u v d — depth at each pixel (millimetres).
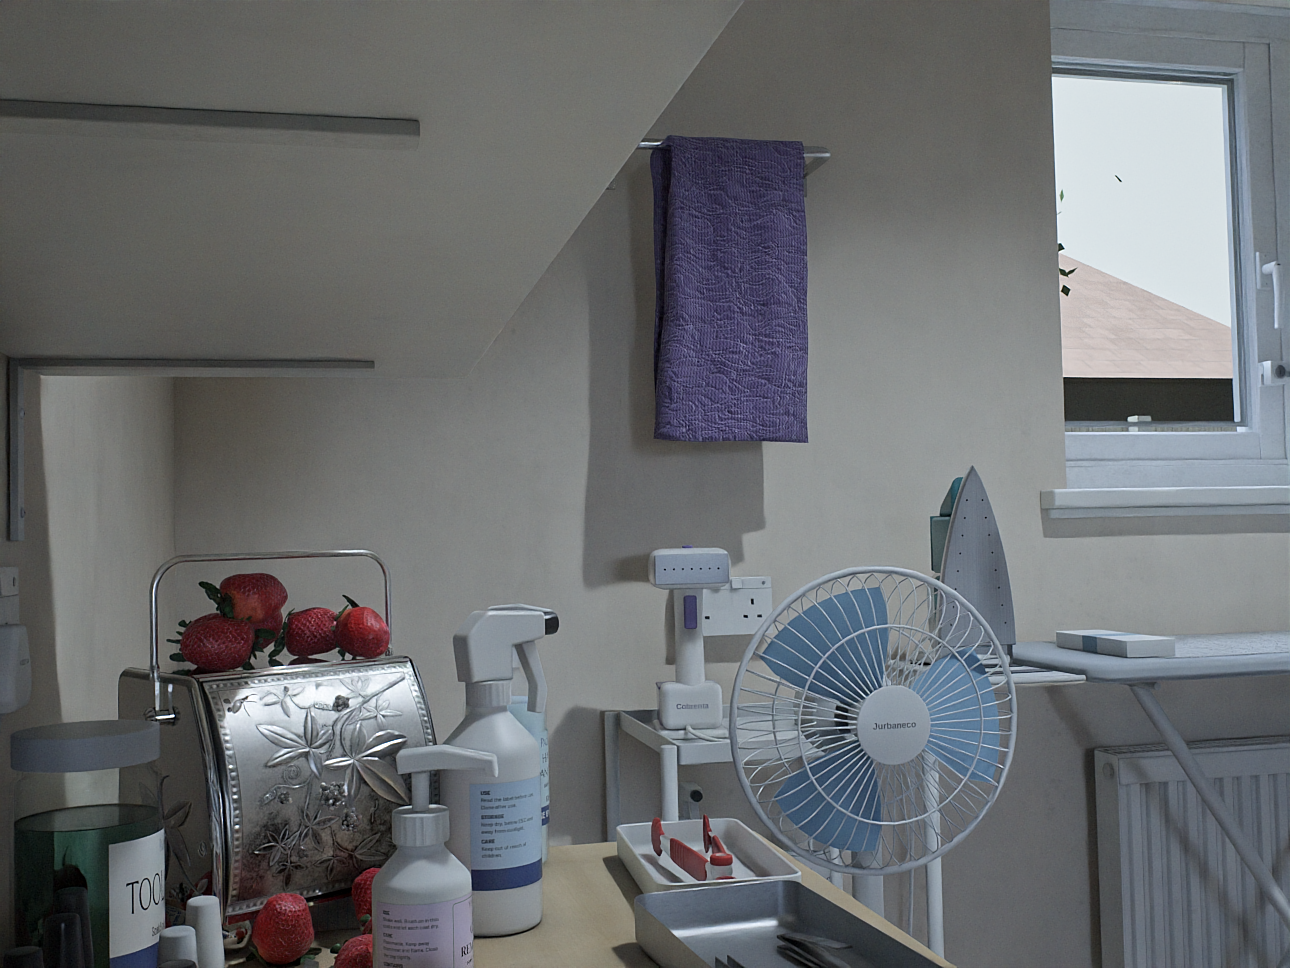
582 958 787
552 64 381
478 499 1941
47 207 524
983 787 2103
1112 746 2158
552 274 1981
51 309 740
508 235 589
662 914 819
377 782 853
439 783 866
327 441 1896
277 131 417
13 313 749
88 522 1208
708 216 1878
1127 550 2180
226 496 1861
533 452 1963
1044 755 2130
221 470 1861
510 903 835
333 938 839
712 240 1876
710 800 2001
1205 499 2166
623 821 1969
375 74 386
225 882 790
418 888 668
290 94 401
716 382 1863
